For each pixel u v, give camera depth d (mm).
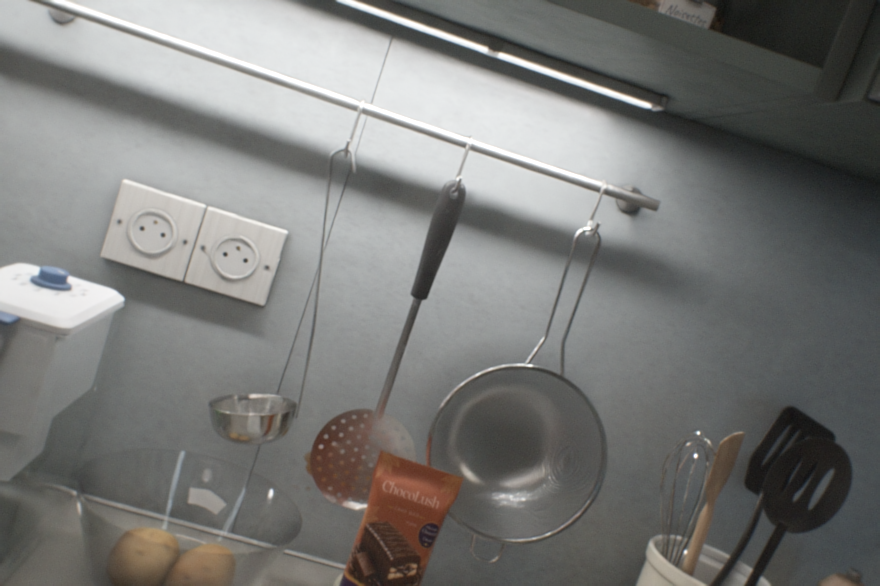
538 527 877
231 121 872
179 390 913
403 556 762
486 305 917
